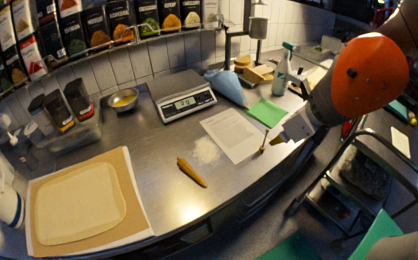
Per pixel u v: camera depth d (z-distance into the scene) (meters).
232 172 0.451
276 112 0.669
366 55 0.157
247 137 0.567
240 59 0.969
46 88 0.476
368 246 0.183
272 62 1.167
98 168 0.391
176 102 0.639
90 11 0.423
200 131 0.591
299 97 0.782
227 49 0.896
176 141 0.548
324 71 1.070
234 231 0.900
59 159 0.404
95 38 0.490
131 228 0.270
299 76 0.317
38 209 0.193
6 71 0.236
